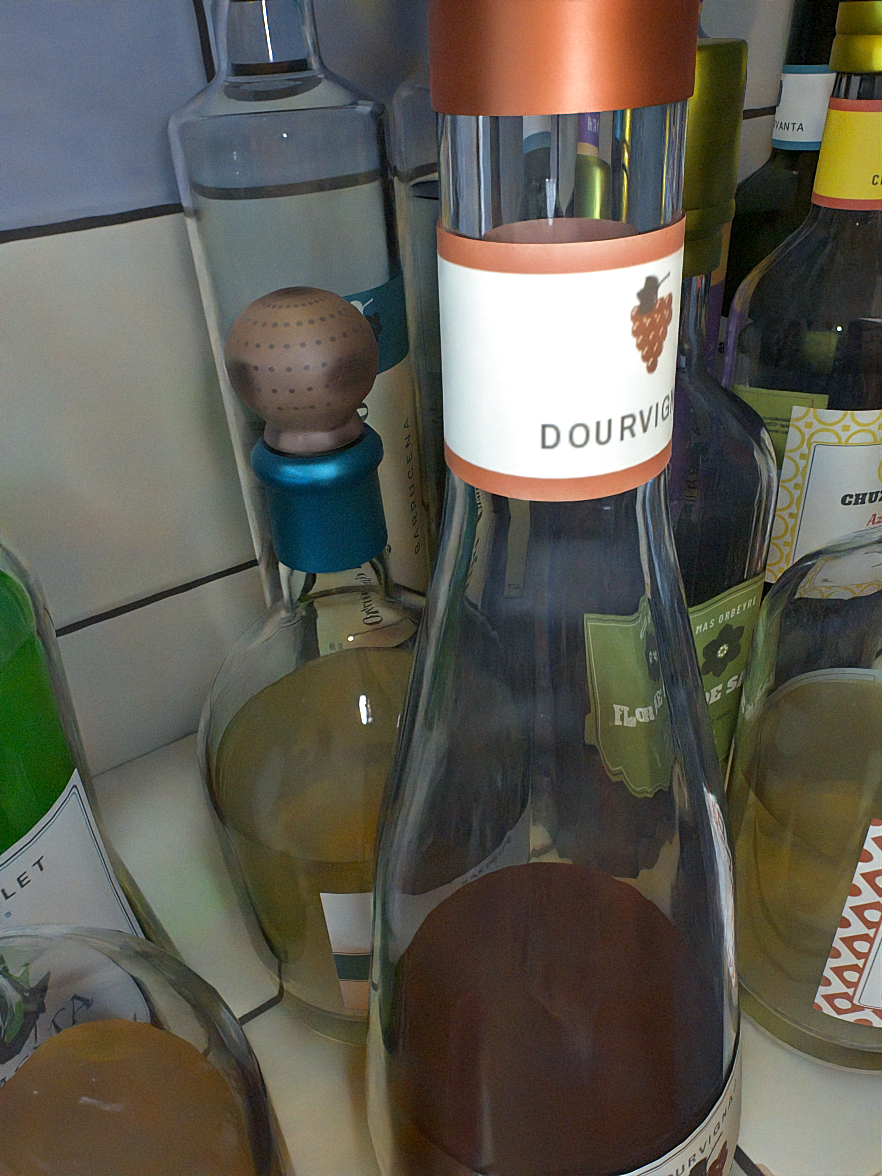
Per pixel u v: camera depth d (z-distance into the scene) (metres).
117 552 0.355
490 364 0.101
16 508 0.325
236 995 0.301
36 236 0.290
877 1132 0.253
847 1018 0.250
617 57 0.082
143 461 0.344
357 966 0.249
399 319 0.286
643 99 0.085
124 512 0.349
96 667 0.373
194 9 0.286
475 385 0.104
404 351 0.294
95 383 0.321
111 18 0.274
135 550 0.359
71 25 0.269
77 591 0.353
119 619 0.369
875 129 0.258
